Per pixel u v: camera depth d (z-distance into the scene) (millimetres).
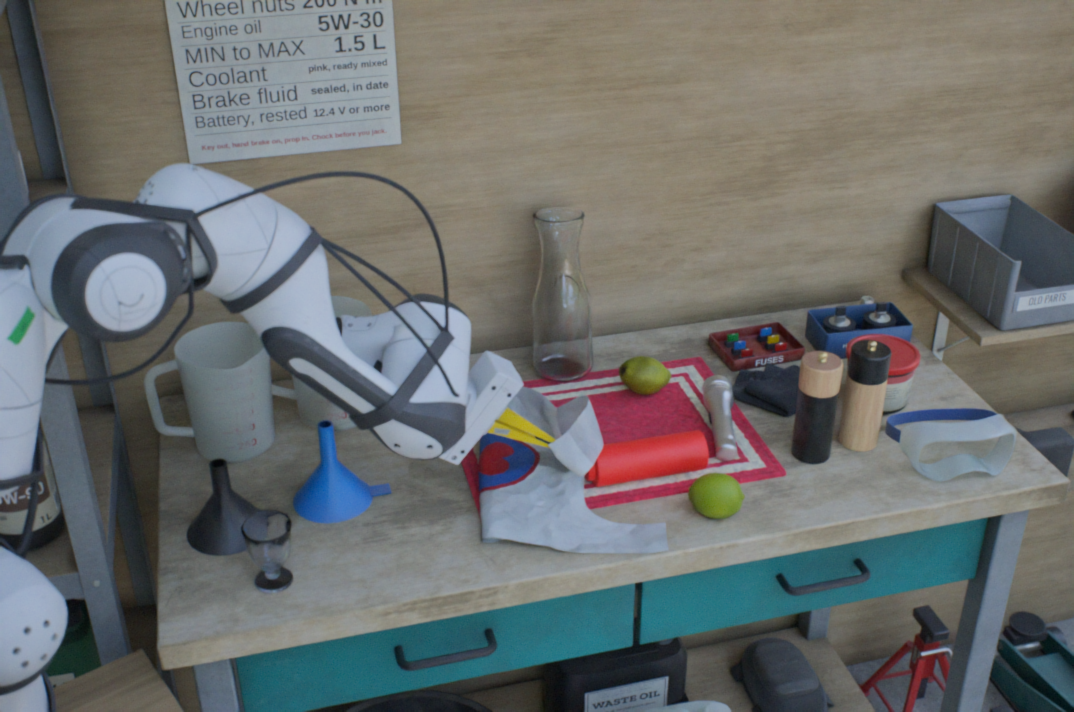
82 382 1180
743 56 1885
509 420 1565
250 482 1706
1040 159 2126
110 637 1602
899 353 1841
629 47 1829
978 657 1886
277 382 1933
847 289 2152
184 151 1729
